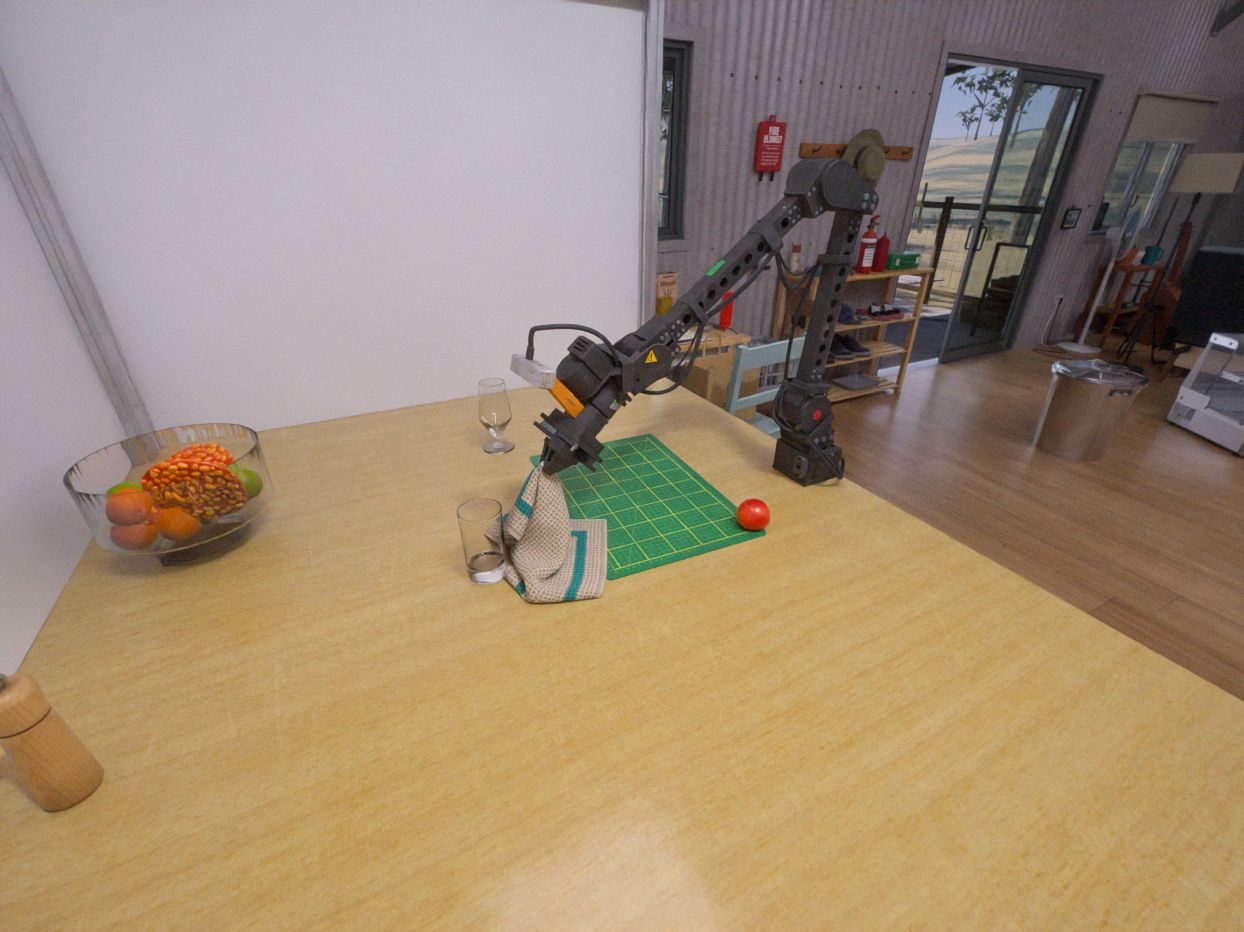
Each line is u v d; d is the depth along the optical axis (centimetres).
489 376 152.8
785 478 112.3
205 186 109.2
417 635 73.8
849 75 312.6
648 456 120.3
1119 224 510.6
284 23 104.9
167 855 50.0
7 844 50.7
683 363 253.5
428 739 60.3
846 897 47.3
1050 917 46.1
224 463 92.7
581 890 47.7
